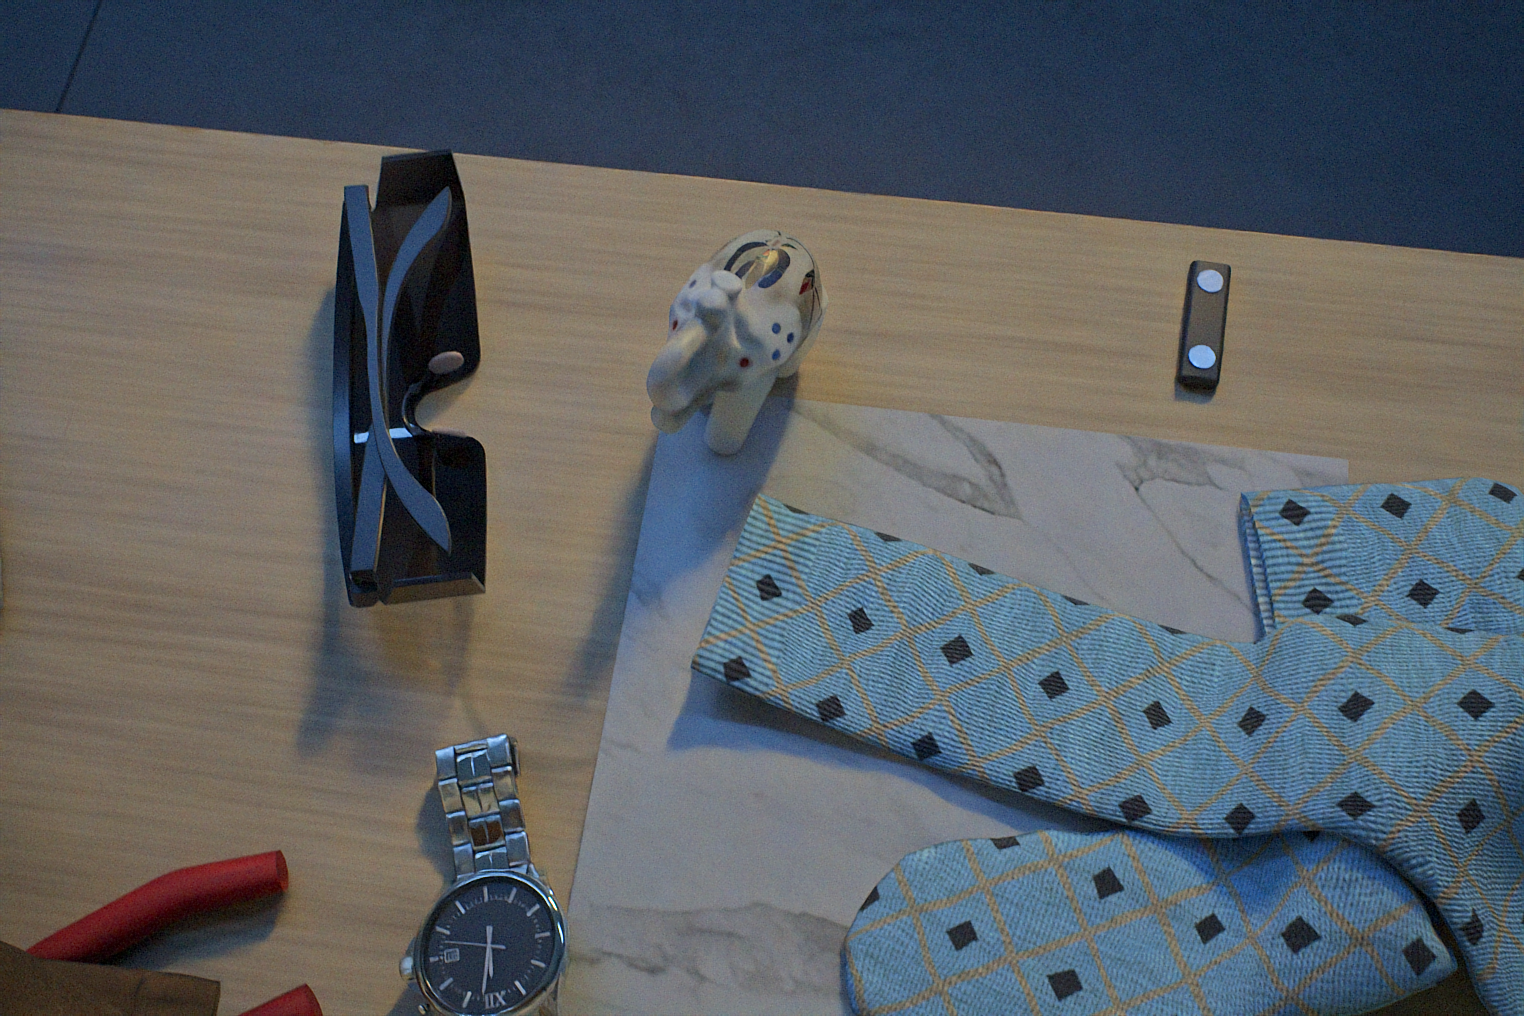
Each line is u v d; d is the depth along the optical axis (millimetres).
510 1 1750
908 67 1696
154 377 543
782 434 524
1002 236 553
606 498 519
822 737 483
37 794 487
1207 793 459
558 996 441
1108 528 507
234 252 561
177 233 565
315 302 552
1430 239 1590
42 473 530
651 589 504
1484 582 478
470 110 1694
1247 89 1669
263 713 495
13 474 530
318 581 511
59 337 550
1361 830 429
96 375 544
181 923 470
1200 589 497
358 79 1716
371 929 468
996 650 483
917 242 553
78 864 478
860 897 464
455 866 468
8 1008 433
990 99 1676
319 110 1702
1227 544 503
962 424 523
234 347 546
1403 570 487
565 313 547
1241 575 499
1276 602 487
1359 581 487
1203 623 493
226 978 464
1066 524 508
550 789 482
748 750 483
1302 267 543
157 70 1730
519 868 463
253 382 541
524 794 482
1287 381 527
